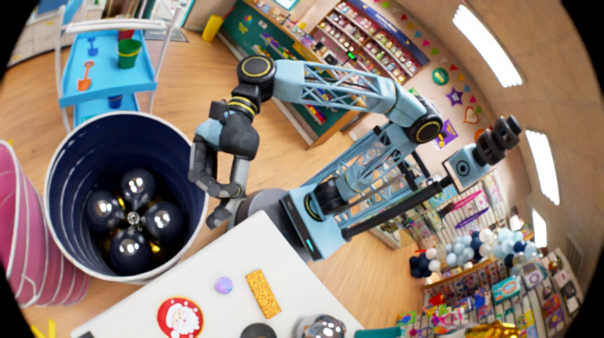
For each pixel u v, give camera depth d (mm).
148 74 645
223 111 230
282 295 393
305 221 782
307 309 406
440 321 1174
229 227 1046
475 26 1066
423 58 2521
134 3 1076
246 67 304
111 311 139
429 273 2246
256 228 462
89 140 366
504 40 791
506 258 1157
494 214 2211
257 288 354
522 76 833
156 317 191
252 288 349
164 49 517
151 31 1539
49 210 156
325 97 1997
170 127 579
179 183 768
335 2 3009
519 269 865
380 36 2795
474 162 445
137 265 454
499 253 1334
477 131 2468
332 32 3227
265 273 403
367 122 3676
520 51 646
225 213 269
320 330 297
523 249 956
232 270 357
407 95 361
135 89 554
